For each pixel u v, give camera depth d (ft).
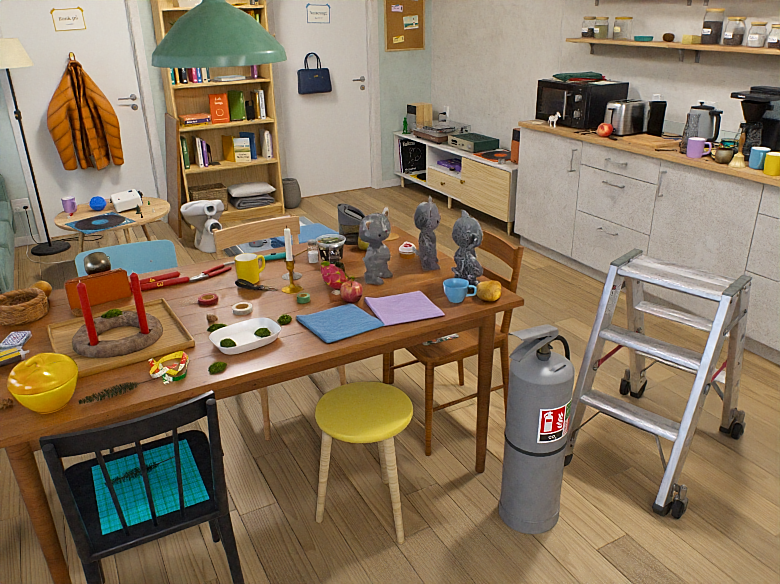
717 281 7.194
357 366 10.462
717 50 10.812
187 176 17.482
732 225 10.231
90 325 5.861
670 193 11.157
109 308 6.950
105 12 15.463
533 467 6.727
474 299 6.987
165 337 6.264
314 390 9.834
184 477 5.834
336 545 6.995
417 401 9.511
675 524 7.167
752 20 10.815
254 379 6.005
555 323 11.722
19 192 15.736
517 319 11.897
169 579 6.604
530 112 16.303
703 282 7.176
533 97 16.084
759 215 9.788
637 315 8.483
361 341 6.166
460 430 8.846
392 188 20.477
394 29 18.842
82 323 6.576
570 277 13.651
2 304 6.847
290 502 7.618
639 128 12.529
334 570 6.683
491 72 17.342
